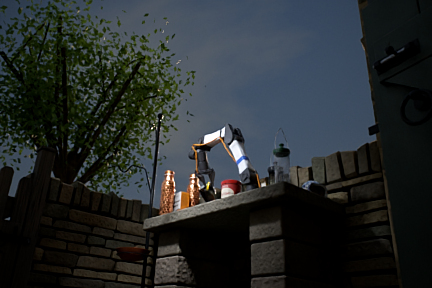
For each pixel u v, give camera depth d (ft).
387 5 3.464
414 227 2.758
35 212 7.901
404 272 2.738
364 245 6.028
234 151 6.955
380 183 6.188
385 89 3.258
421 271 2.641
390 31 3.364
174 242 7.147
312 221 6.031
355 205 6.364
